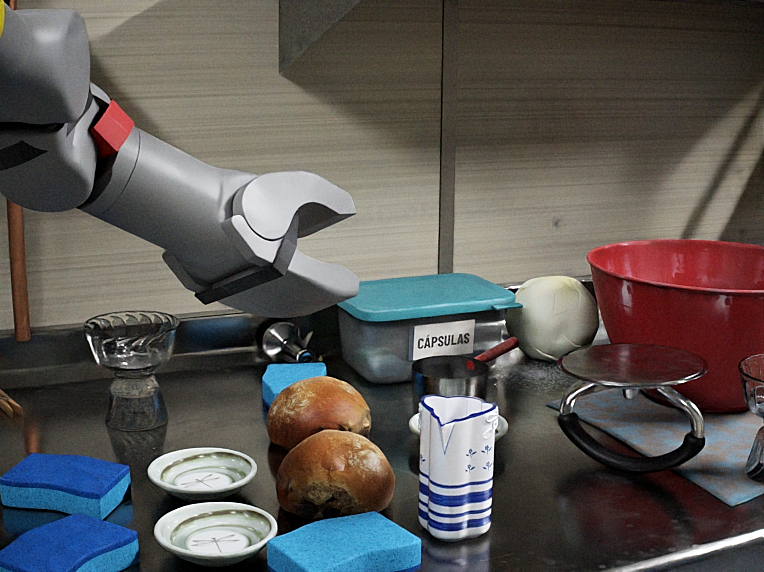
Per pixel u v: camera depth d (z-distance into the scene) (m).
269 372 1.233
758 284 1.313
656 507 0.958
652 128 1.556
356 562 0.817
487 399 1.236
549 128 1.489
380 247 1.429
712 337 1.103
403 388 1.270
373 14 1.358
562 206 1.523
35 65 0.594
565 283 1.358
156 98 1.275
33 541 0.818
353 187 1.397
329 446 0.941
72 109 0.634
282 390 1.109
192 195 0.737
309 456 0.934
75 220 1.268
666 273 1.344
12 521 0.909
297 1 1.242
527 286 1.366
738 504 0.957
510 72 1.448
